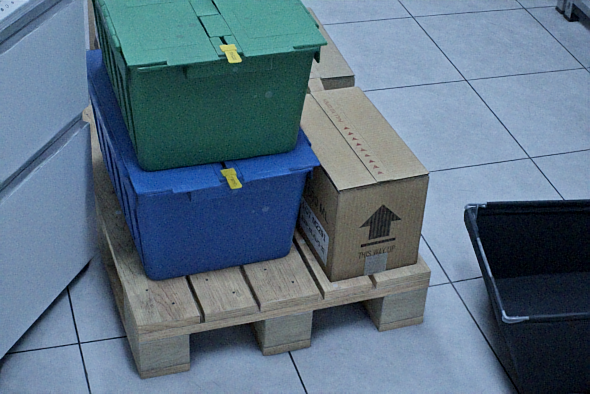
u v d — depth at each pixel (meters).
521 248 2.311
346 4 3.453
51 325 2.180
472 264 2.408
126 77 1.810
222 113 1.914
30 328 2.168
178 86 1.846
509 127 2.891
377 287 2.134
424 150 2.777
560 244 2.319
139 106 1.853
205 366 2.110
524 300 2.306
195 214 2.011
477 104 2.981
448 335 2.214
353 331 2.213
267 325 2.094
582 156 2.793
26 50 1.847
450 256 2.428
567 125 2.916
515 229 2.274
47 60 1.922
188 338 2.047
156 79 1.823
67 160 2.093
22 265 2.032
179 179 1.939
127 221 2.207
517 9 3.499
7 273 1.986
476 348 2.185
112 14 1.908
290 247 2.168
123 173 1.954
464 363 2.148
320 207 2.095
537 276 2.364
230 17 1.915
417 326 2.233
